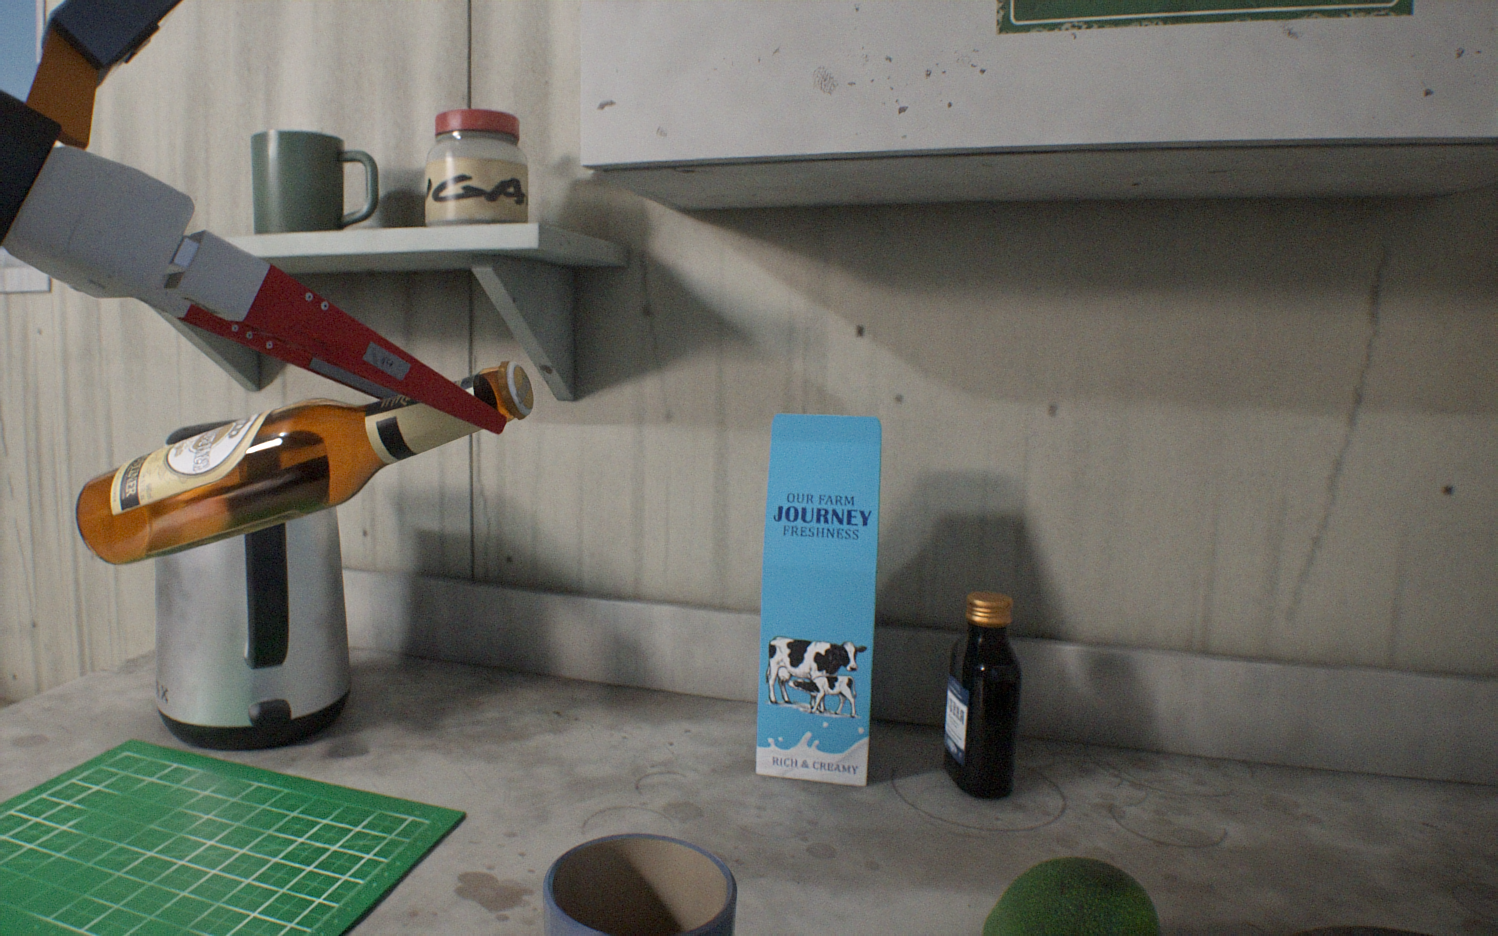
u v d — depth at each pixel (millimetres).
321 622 749
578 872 421
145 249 270
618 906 433
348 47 924
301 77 946
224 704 709
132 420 1065
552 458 893
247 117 973
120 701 814
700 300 831
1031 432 750
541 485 899
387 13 906
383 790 666
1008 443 756
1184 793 655
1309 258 671
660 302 843
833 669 671
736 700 836
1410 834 585
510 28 865
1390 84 460
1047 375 741
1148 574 730
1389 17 457
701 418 841
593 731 771
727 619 831
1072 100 513
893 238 771
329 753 724
